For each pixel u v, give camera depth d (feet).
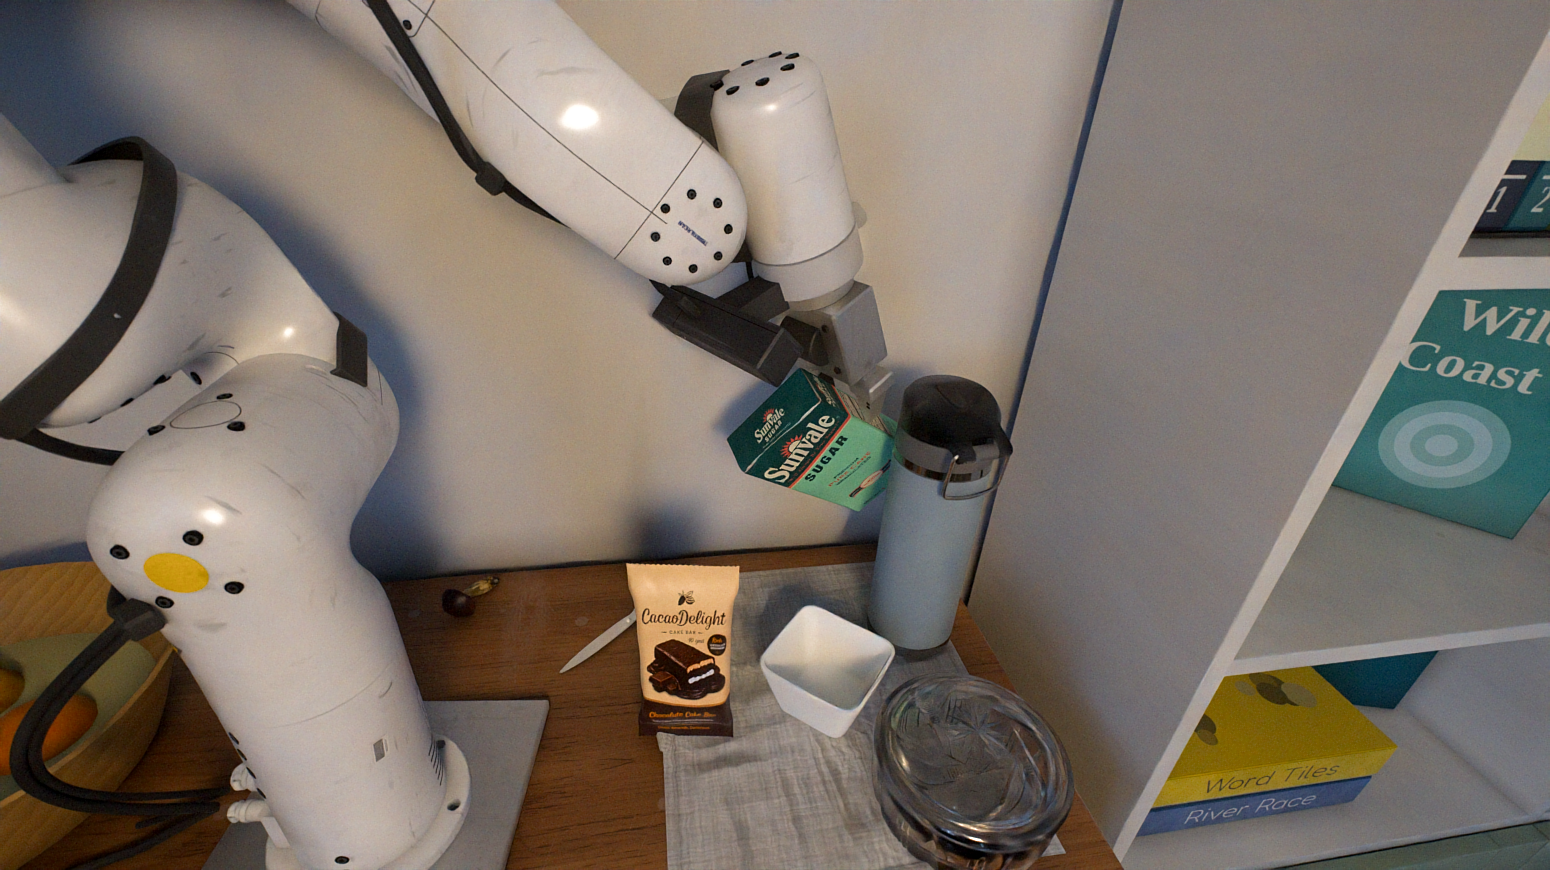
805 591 2.285
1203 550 1.574
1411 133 1.108
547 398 2.100
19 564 2.086
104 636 0.978
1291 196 1.317
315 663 1.134
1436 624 1.792
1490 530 2.163
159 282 0.944
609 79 0.982
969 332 2.230
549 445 2.183
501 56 0.952
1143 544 1.767
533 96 0.964
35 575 1.770
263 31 1.535
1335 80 1.223
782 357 1.329
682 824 1.580
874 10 1.716
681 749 1.749
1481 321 1.999
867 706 1.888
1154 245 1.675
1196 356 1.565
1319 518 2.204
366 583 1.195
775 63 1.262
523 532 2.335
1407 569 1.990
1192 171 1.549
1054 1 1.775
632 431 2.207
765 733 1.801
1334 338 1.249
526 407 2.103
